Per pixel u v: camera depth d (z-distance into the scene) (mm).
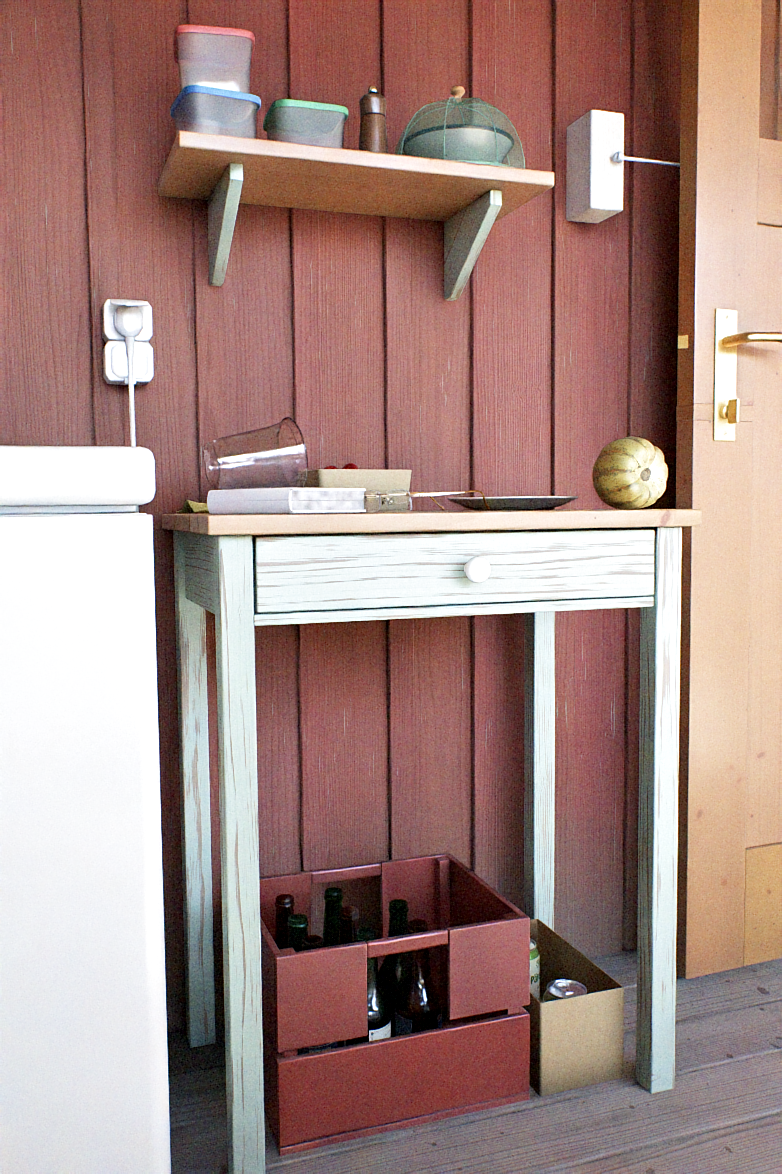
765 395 1639
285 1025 1219
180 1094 1362
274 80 1493
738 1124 1291
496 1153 1231
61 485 863
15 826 874
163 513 1485
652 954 1336
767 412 1643
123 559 888
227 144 1258
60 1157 908
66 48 1396
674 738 1321
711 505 1604
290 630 1561
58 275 1413
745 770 1668
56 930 892
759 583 1662
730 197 1576
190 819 1453
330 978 1234
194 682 1440
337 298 1548
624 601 1287
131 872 910
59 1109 904
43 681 873
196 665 1439
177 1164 1217
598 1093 1362
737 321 1598
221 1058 1450
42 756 878
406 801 1633
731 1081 1379
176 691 1510
